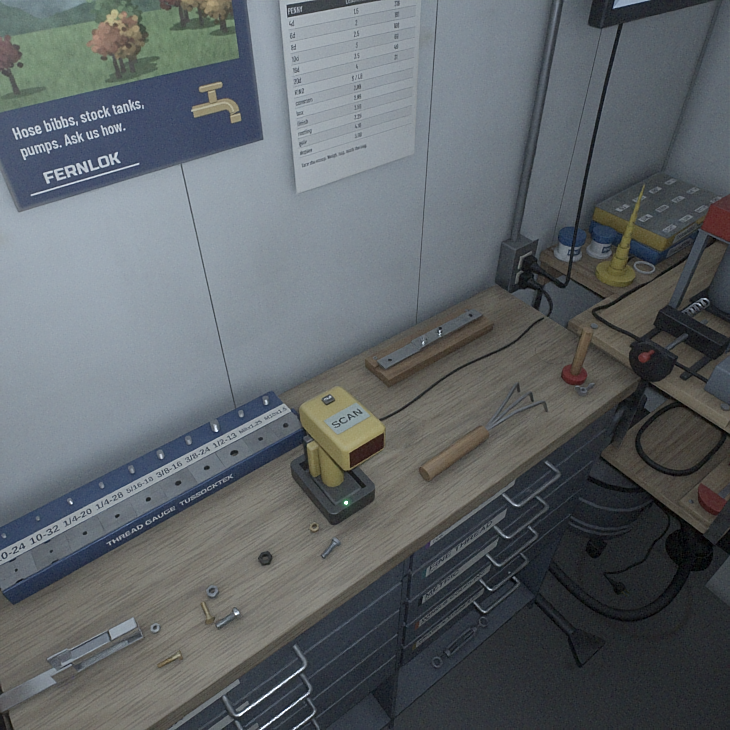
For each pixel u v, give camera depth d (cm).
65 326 74.1
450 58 87.9
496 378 106.2
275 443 91.5
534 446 94.8
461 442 92.3
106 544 80.8
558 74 104.6
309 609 75.8
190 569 80.0
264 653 73.5
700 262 126.6
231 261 84.2
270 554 80.6
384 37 77.8
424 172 97.8
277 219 85.0
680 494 115.9
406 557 84.6
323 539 83.2
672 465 121.1
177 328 84.9
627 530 178.6
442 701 154.5
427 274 113.5
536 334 114.9
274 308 94.2
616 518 172.2
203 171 74.0
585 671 159.3
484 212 113.6
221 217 79.2
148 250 75.4
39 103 57.9
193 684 69.2
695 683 156.4
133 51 60.5
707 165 140.7
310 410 74.6
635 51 114.7
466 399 102.5
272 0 67.4
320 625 83.4
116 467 92.3
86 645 69.8
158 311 81.3
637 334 109.4
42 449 82.0
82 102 60.3
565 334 114.8
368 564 80.3
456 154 100.1
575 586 173.9
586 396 102.7
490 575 123.5
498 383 105.3
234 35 65.9
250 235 83.7
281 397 103.4
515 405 101.4
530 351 111.4
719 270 110.3
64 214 66.5
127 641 72.3
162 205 73.2
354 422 72.5
